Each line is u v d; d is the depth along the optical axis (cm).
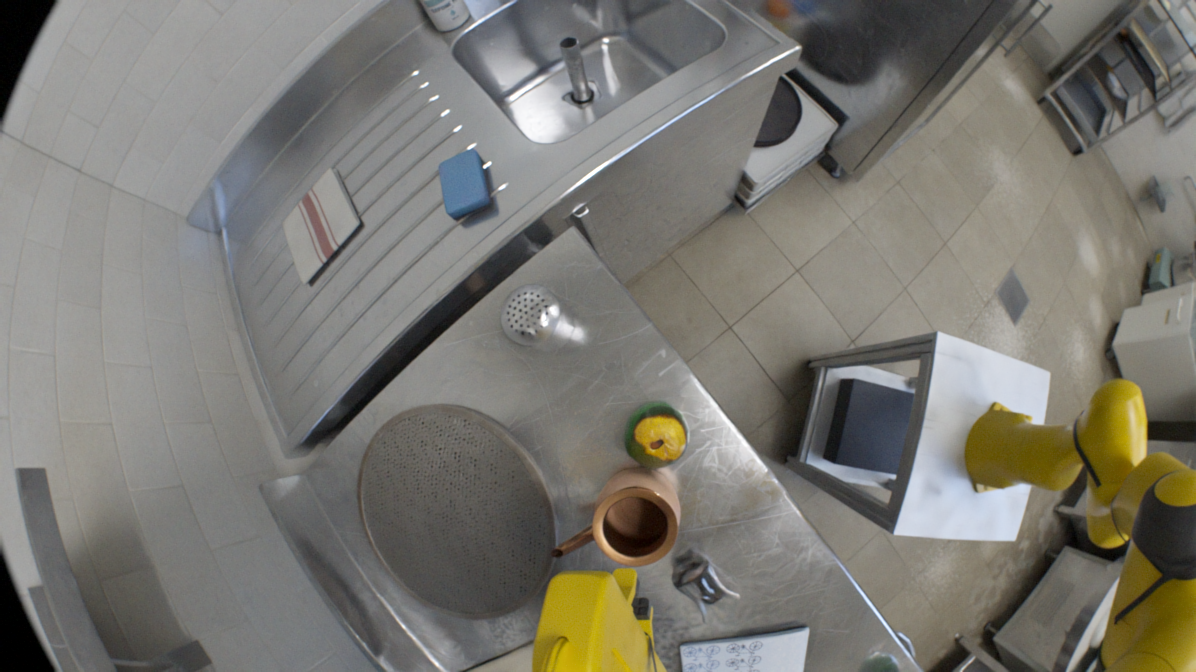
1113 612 11.1
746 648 45.7
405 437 52.2
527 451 52.1
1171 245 106.7
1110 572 59.4
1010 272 135.6
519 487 51.0
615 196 71.0
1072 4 85.5
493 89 79.7
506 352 54.0
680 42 71.8
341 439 53.9
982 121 144.8
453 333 54.7
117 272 28.2
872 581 126.2
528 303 44.6
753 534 49.5
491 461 51.2
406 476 51.9
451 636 49.5
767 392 137.4
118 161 26.2
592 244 75.0
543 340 45.0
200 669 15.3
